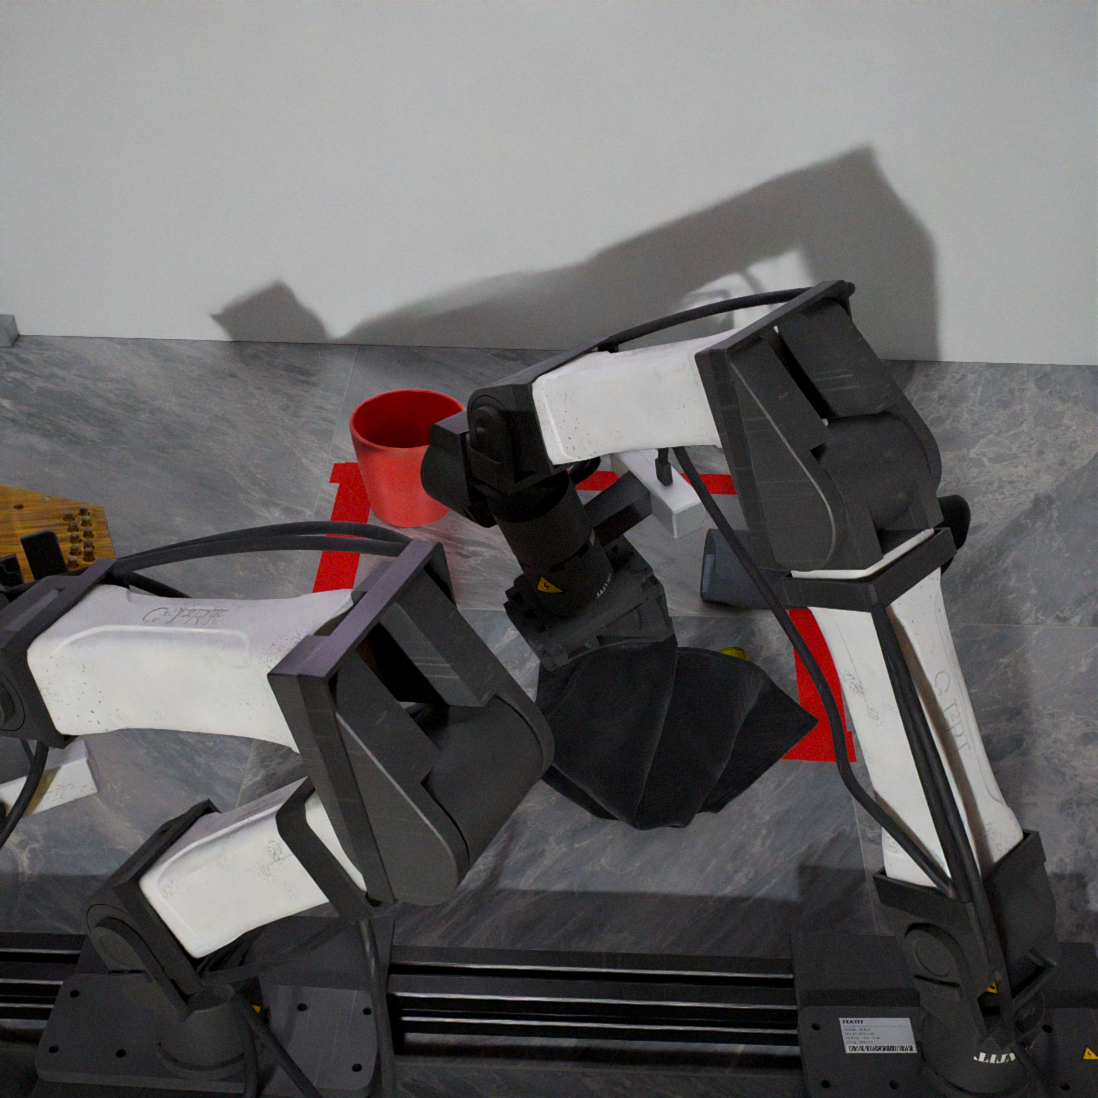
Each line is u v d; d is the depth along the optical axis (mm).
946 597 1385
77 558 1211
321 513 1473
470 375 1684
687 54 1533
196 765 1201
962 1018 862
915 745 796
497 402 981
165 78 1563
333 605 700
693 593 1384
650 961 1007
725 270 1668
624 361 906
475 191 1624
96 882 1106
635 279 1677
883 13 1504
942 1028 897
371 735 653
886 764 854
